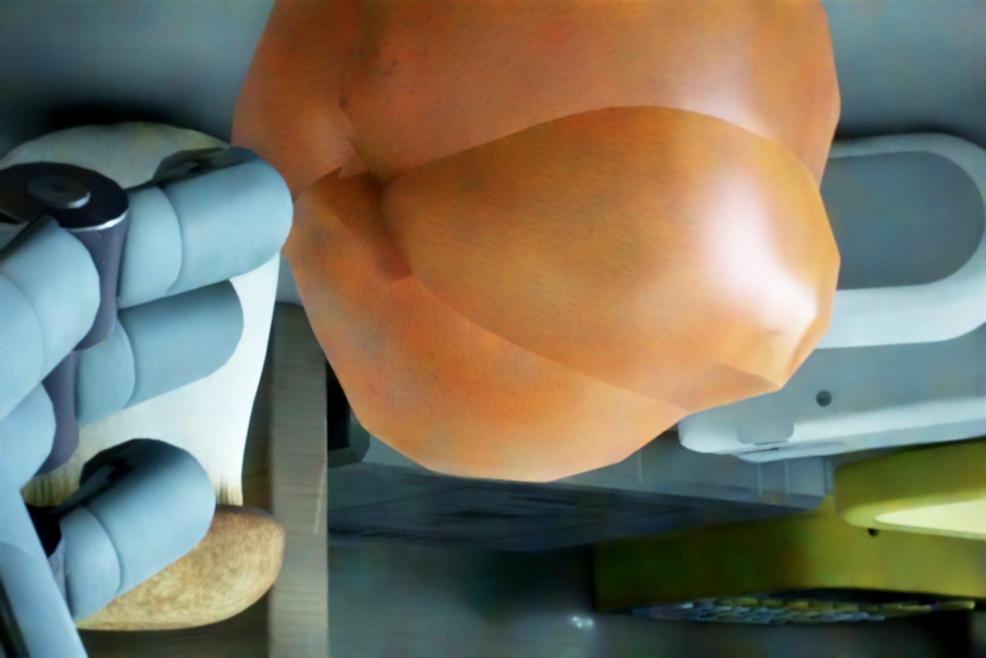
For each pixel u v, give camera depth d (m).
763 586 0.858
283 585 0.496
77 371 0.226
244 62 0.346
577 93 0.239
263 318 0.370
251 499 0.503
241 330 0.242
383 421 0.265
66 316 0.199
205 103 0.366
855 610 0.953
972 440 0.555
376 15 0.242
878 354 0.498
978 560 0.908
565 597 1.004
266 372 0.505
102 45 0.336
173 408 0.354
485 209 0.236
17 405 0.215
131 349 0.230
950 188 0.382
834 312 0.384
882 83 0.364
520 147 0.238
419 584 0.943
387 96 0.239
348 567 0.917
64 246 0.201
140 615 0.354
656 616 0.950
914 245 0.381
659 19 0.242
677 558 0.893
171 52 0.340
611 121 0.239
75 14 0.323
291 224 0.228
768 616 0.966
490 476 0.279
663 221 0.239
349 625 0.913
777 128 0.262
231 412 0.364
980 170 0.381
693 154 0.241
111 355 0.228
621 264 0.238
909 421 0.493
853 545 0.852
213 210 0.217
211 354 0.238
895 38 0.342
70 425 0.227
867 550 0.858
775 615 0.959
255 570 0.359
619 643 1.023
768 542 0.859
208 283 0.222
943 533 0.616
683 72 0.243
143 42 0.336
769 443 0.515
